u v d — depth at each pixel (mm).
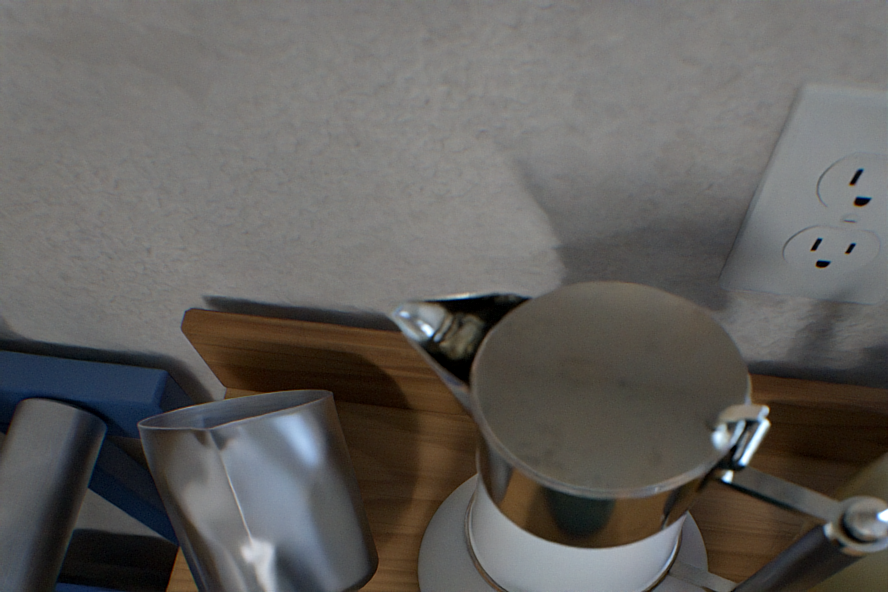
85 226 392
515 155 310
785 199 307
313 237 377
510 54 266
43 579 486
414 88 285
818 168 290
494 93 282
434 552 405
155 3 264
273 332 423
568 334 223
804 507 237
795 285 358
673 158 301
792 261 341
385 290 413
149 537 1063
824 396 415
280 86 291
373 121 302
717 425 213
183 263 413
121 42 281
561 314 224
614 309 225
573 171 314
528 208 338
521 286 394
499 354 221
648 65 263
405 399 471
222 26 270
